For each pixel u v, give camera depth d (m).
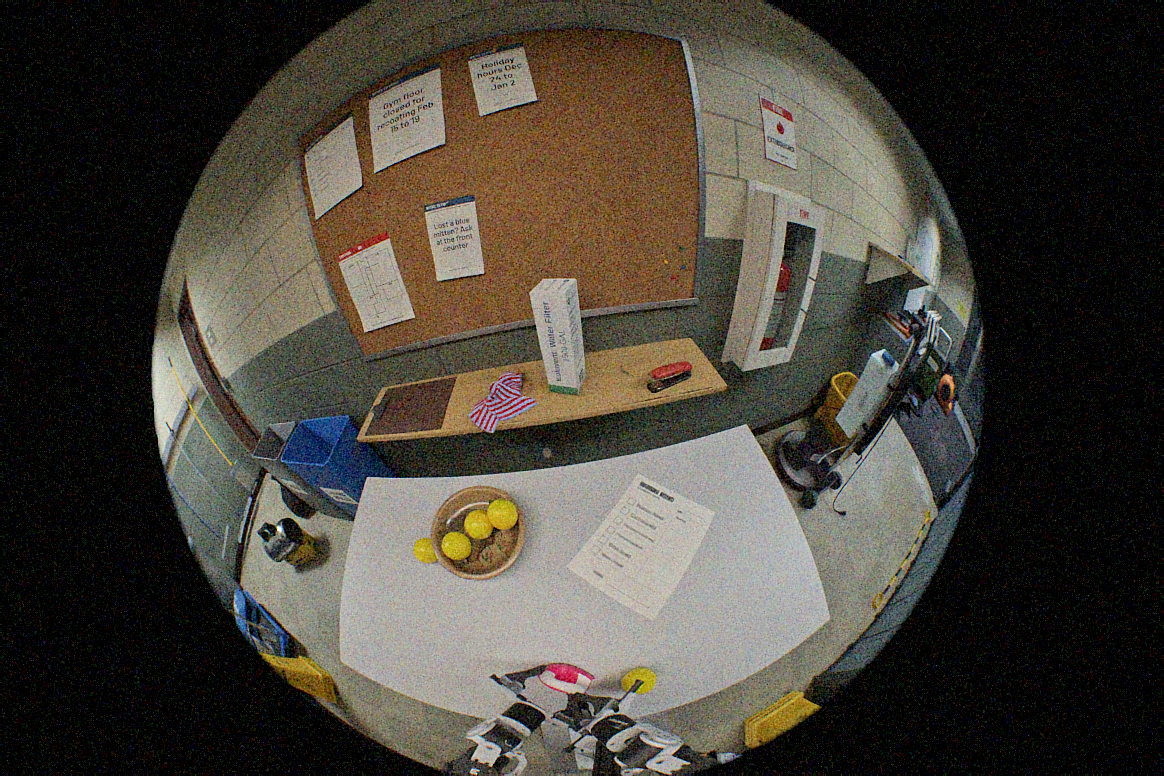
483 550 0.464
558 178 0.529
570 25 0.217
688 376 0.722
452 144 0.431
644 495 0.554
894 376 0.472
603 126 0.445
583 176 0.530
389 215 0.509
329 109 0.210
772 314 0.762
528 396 0.750
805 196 0.526
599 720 0.105
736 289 0.772
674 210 0.594
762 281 0.655
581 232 0.624
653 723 0.190
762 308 0.694
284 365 0.719
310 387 0.819
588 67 0.327
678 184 0.546
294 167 0.287
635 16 0.181
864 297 0.803
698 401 1.111
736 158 0.487
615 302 0.762
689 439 1.303
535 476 0.630
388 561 0.437
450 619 0.346
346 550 1.014
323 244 0.492
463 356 0.836
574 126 0.443
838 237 0.606
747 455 0.575
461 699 0.181
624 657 0.276
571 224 0.608
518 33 0.229
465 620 0.348
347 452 0.851
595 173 0.527
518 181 0.523
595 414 0.687
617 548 0.467
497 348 0.833
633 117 0.427
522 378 0.815
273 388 0.778
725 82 0.314
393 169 0.431
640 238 0.644
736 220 0.617
